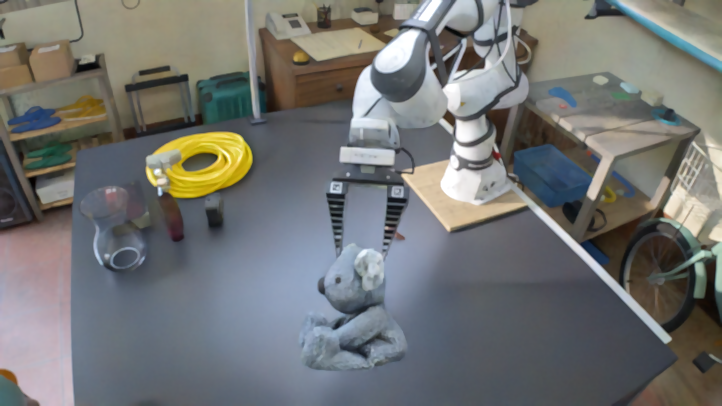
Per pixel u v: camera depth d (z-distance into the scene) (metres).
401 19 2.731
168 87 2.480
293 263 1.195
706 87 1.831
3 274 2.001
